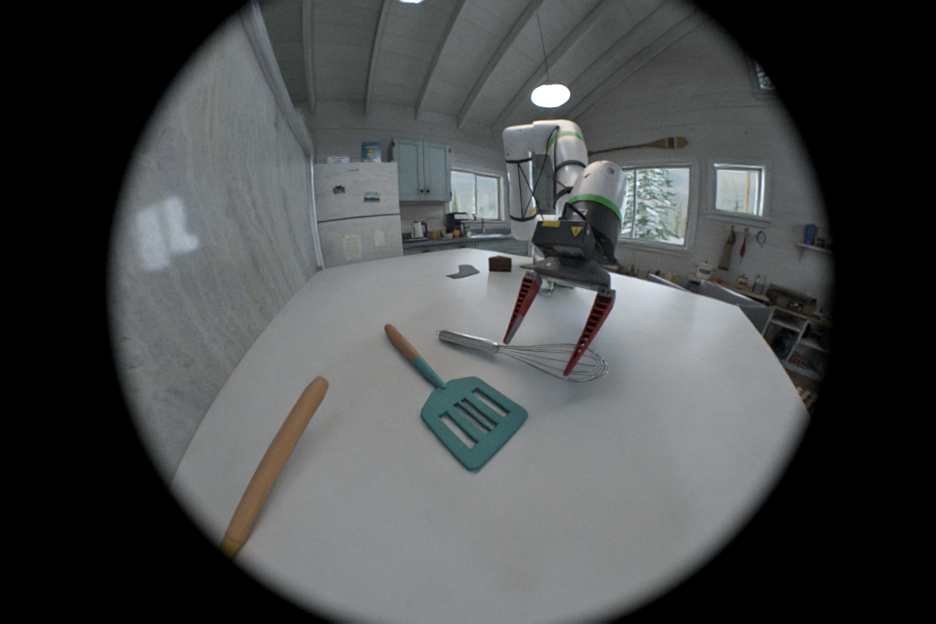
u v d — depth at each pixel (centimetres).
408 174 177.4
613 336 30.1
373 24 66.4
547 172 291.7
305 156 80.8
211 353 14.3
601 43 95.9
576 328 34.4
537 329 35.3
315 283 75.1
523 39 104.8
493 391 20.7
